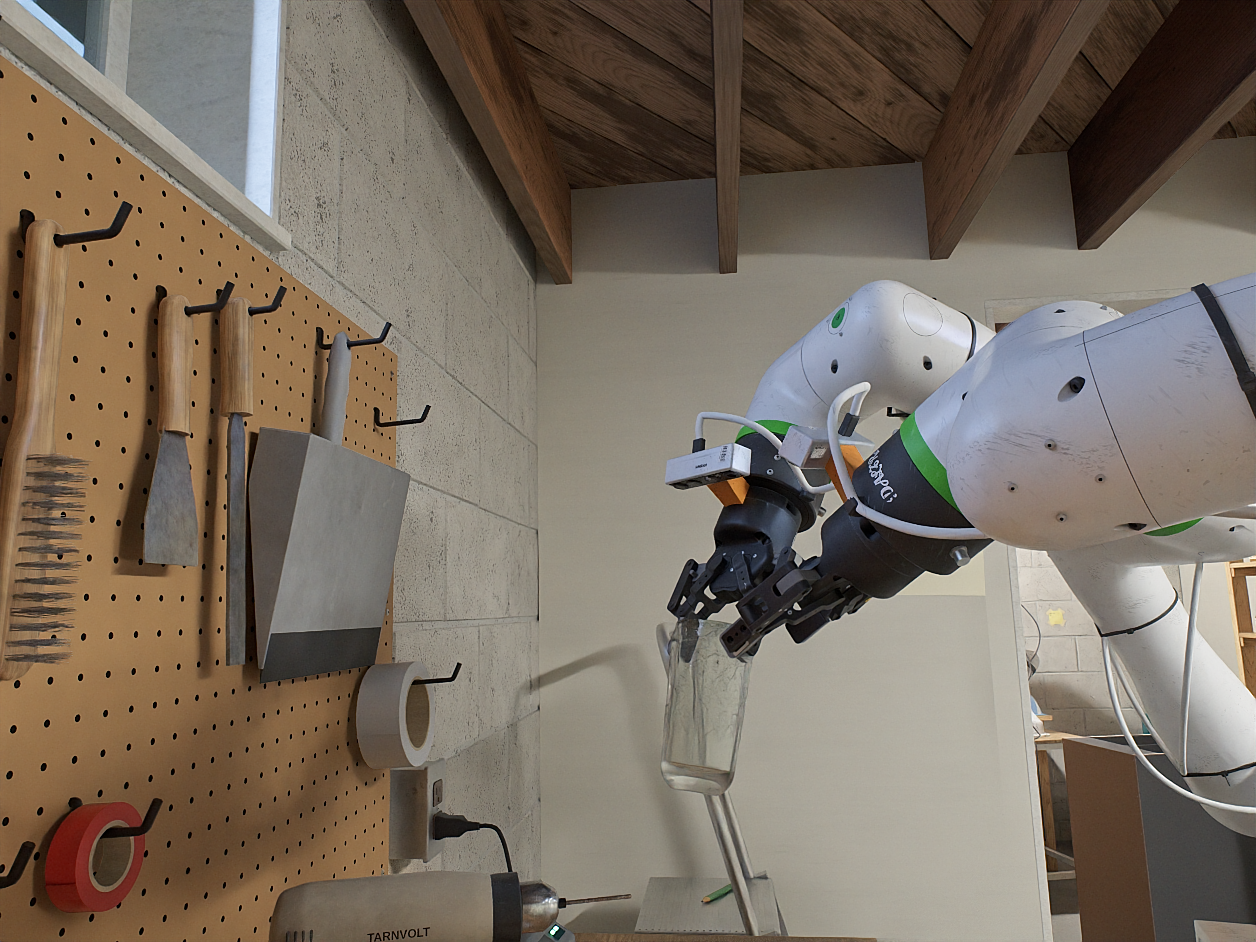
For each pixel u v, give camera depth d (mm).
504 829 1650
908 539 587
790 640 1945
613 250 2135
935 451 566
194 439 691
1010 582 1911
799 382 848
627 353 2091
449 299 1447
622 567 2013
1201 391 374
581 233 2152
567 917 1908
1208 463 379
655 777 1932
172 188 676
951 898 1827
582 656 1992
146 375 636
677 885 1740
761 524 800
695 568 858
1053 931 3529
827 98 1819
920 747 1880
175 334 634
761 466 820
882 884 1846
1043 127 1941
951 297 2023
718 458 782
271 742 786
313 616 813
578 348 2107
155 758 628
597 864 1918
